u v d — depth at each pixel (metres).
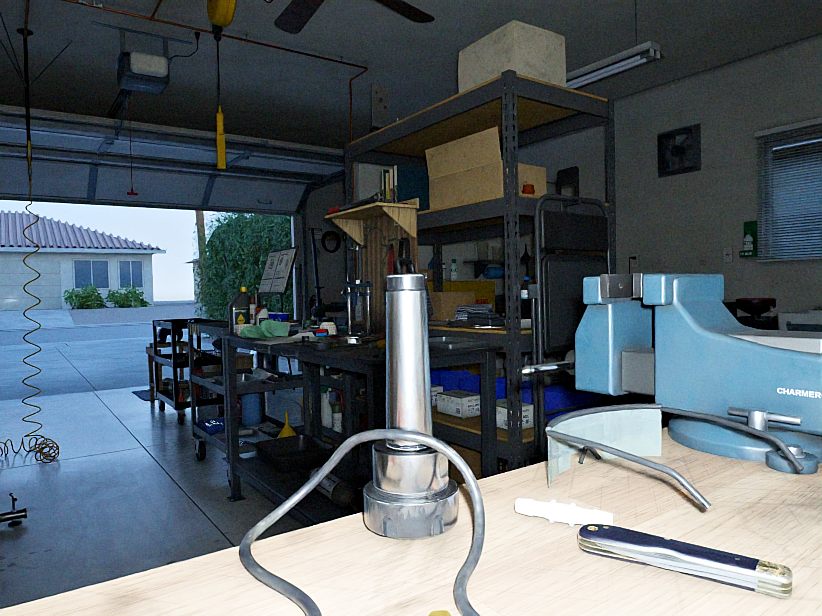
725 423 0.471
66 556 2.335
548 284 2.080
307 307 7.711
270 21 3.565
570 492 0.439
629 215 5.162
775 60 4.123
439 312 2.957
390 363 0.370
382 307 2.629
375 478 0.371
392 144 2.996
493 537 0.363
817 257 3.929
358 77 4.549
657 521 0.381
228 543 2.439
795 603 0.277
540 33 2.303
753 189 4.290
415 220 2.390
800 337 0.505
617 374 0.665
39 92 4.665
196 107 5.171
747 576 0.288
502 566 0.324
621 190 5.217
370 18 3.561
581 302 2.184
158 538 2.500
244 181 6.869
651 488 0.443
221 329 3.057
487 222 2.884
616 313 0.662
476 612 0.266
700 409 0.571
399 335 0.365
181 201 6.760
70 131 4.744
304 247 7.670
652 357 0.634
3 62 4.044
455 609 0.282
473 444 2.284
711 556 0.302
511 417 2.101
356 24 3.637
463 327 2.367
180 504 2.907
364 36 3.813
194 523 2.660
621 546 0.324
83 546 2.429
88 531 2.585
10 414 5.256
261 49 3.975
